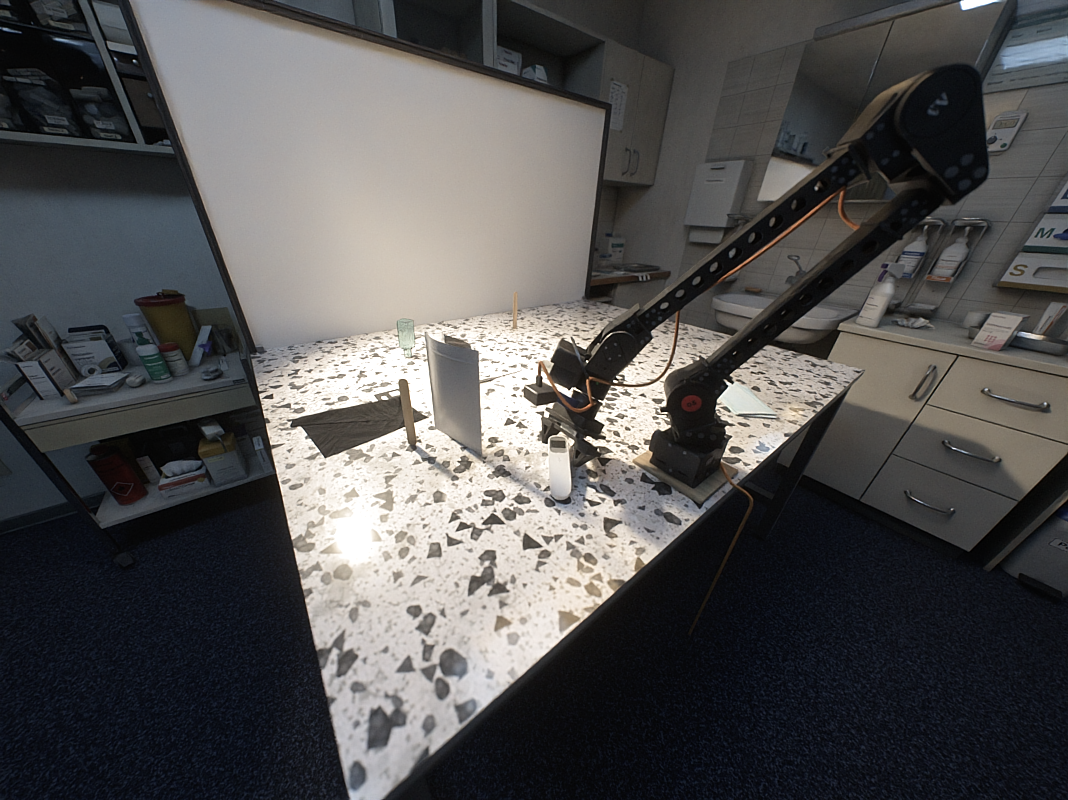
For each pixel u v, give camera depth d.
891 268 1.347
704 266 0.484
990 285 1.443
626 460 0.677
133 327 1.287
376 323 1.333
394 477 0.615
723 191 2.012
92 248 1.286
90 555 1.366
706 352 1.242
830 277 0.479
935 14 1.280
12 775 0.840
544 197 1.559
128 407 1.161
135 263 1.364
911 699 1.025
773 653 1.124
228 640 1.113
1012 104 1.296
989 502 1.296
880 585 1.347
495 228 1.475
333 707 0.330
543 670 1.064
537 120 1.397
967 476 1.322
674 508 0.568
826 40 1.510
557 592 0.436
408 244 1.289
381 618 0.403
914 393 1.345
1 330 1.239
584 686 1.031
